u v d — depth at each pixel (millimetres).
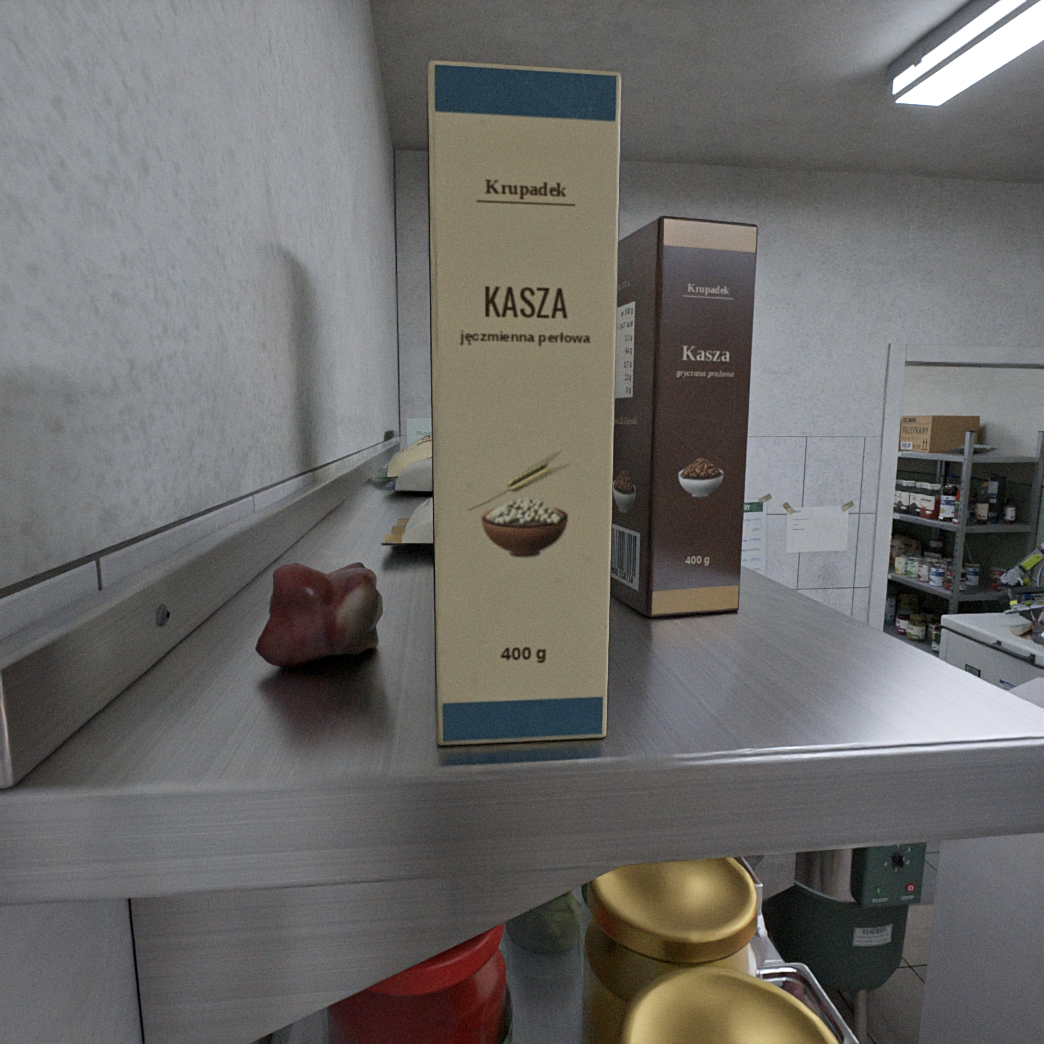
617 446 328
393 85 1599
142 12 277
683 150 1978
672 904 345
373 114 1350
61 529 214
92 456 234
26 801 160
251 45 445
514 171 164
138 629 229
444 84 159
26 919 187
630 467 315
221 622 295
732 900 348
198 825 166
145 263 279
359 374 1054
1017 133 1834
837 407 2248
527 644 181
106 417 245
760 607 323
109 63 249
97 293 239
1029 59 1457
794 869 1955
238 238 412
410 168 1993
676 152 1993
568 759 177
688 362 291
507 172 164
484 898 261
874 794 186
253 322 445
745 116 1752
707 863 377
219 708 207
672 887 357
